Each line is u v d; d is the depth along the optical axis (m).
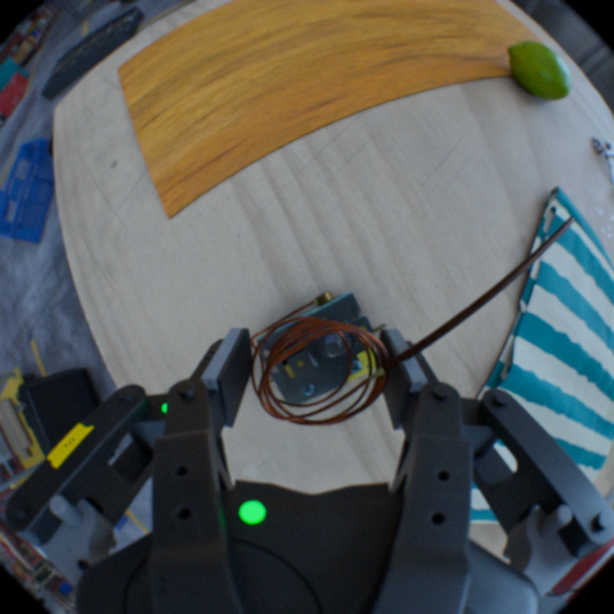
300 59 0.133
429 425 0.052
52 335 0.985
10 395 0.869
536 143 0.124
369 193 0.137
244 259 0.143
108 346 0.152
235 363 0.087
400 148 0.134
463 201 0.133
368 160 0.136
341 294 0.140
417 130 0.132
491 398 0.057
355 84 0.131
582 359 0.116
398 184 0.135
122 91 0.144
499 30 0.112
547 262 0.121
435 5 0.117
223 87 0.137
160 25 0.139
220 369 0.077
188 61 0.138
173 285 0.147
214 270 0.144
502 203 0.130
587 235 0.112
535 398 0.122
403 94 0.129
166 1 0.852
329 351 0.098
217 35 0.135
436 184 0.133
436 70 0.126
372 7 0.124
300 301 0.142
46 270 0.972
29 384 0.561
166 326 0.148
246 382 0.101
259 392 0.084
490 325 0.135
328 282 0.140
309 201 0.139
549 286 0.121
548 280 0.121
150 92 0.141
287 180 0.139
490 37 0.115
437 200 0.134
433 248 0.135
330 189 0.138
